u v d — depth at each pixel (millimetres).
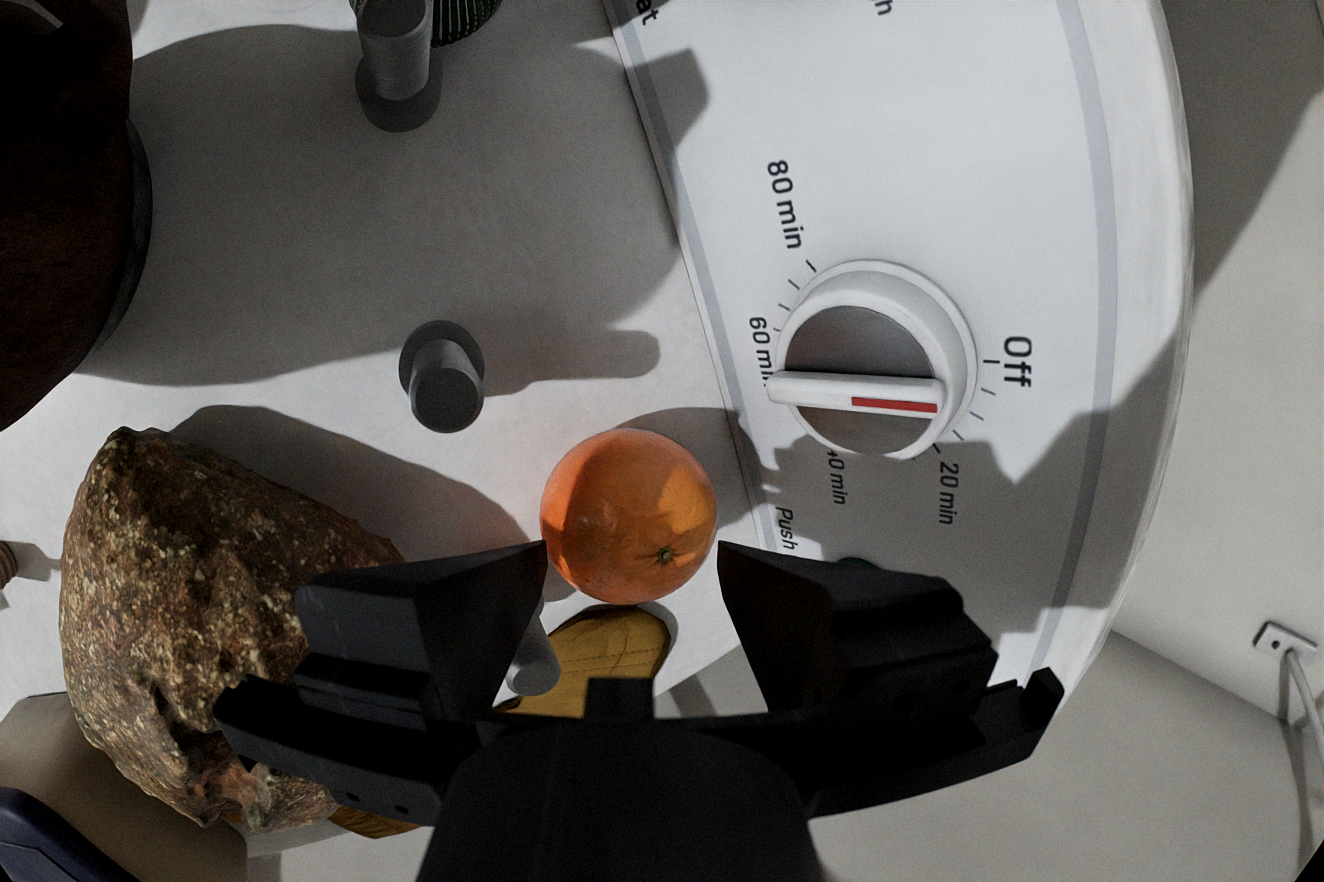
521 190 173
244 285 136
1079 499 130
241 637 98
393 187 152
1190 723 161
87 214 65
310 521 136
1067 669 153
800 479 221
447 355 124
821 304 148
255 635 101
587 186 183
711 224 187
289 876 231
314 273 147
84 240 67
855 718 67
